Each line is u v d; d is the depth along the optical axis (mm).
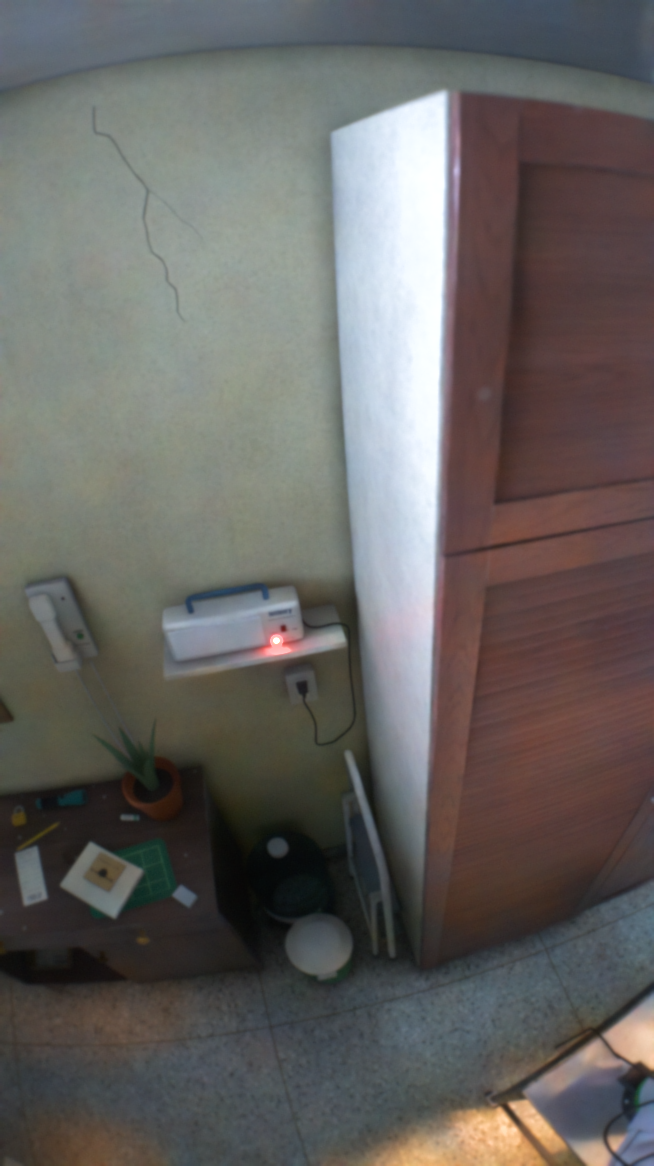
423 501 664
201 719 1457
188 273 852
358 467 1022
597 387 578
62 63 525
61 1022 1438
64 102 621
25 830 1325
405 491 735
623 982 1670
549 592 738
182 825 1399
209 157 753
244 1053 1467
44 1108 1131
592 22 514
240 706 1470
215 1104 1299
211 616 1156
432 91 780
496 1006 1634
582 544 696
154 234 797
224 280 878
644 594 809
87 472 991
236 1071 1410
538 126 398
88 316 836
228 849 1679
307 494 1169
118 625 1208
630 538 717
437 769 900
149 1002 1573
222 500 1117
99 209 743
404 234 548
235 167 775
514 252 469
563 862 1406
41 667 1205
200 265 851
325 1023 1580
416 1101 1361
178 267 841
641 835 1482
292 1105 1330
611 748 1073
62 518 1024
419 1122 1299
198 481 1077
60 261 768
